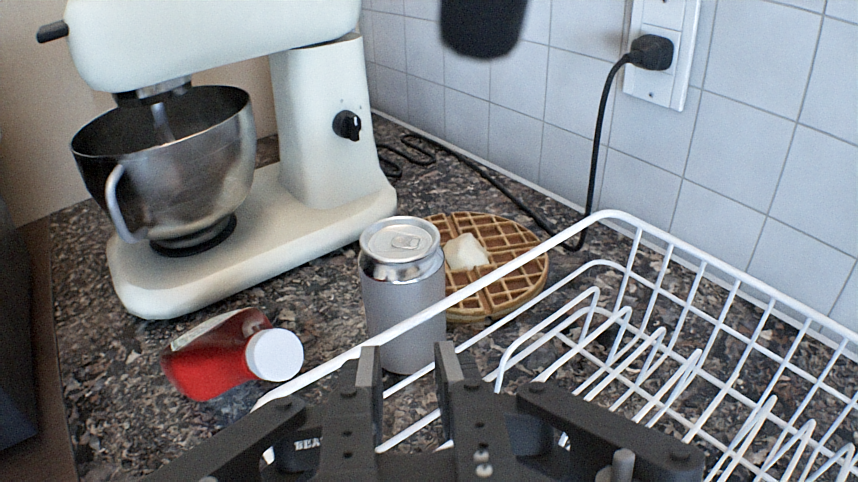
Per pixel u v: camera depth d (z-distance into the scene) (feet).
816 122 1.186
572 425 0.388
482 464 0.301
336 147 1.829
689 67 1.441
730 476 1.018
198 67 1.380
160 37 1.246
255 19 1.411
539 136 2.109
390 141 2.710
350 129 1.754
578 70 1.815
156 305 1.449
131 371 1.327
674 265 1.740
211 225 1.565
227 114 1.825
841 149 1.150
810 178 1.257
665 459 0.320
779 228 1.392
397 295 1.170
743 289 1.570
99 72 1.193
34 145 1.977
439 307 0.998
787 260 1.400
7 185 1.947
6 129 1.851
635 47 1.425
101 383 1.277
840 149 1.153
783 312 1.463
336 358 0.879
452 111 2.513
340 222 1.810
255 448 0.366
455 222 1.911
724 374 1.294
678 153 1.609
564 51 1.831
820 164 1.217
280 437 0.396
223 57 1.410
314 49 1.613
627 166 1.804
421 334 1.257
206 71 2.438
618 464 0.330
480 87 2.283
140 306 1.444
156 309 1.450
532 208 2.094
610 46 1.662
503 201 2.146
